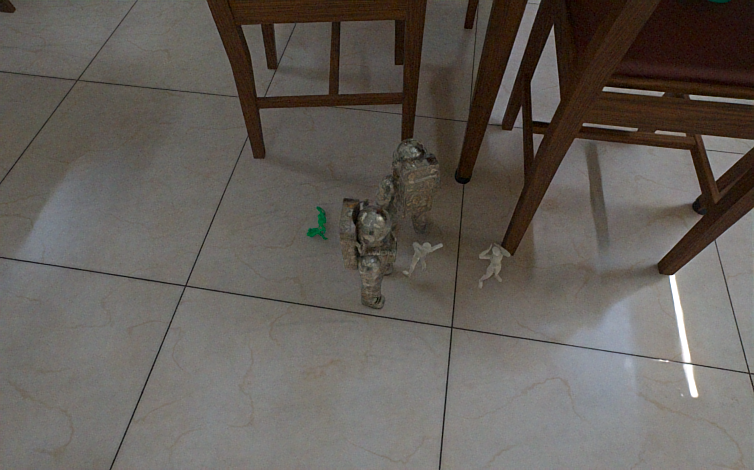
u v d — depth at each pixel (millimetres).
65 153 1145
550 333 890
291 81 1272
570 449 783
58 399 835
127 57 1337
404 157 754
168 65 1316
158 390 842
